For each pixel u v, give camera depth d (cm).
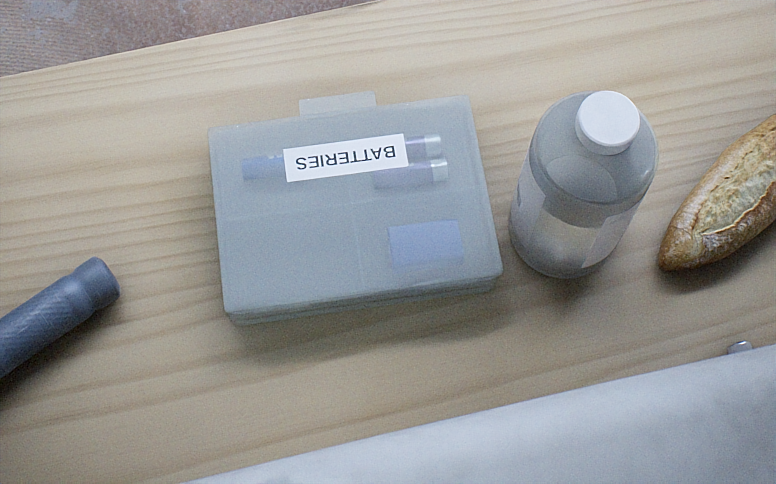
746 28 87.6
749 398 23.4
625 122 65.6
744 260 80.4
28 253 81.0
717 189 79.0
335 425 76.1
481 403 76.6
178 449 75.6
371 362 77.7
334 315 79.0
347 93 85.7
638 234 81.2
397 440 23.5
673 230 79.1
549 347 78.1
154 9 191.4
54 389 77.2
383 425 76.1
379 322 78.8
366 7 88.6
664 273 80.1
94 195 82.6
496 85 85.8
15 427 76.3
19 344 75.5
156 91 85.9
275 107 85.3
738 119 84.6
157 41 189.0
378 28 87.8
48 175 83.3
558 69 86.3
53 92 85.9
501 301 79.3
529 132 84.3
